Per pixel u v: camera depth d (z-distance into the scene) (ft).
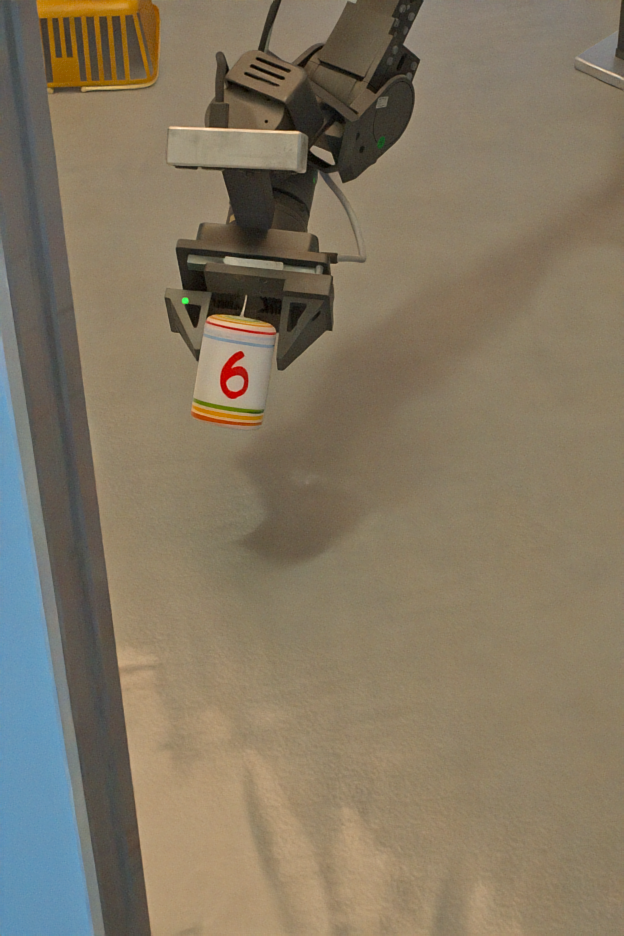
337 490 5.161
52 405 1.895
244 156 4.529
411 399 5.404
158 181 6.138
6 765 2.274
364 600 4.886
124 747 2.223
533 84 6.472
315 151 6.233
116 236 5.945
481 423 5.330
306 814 4.435
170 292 4.781
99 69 6.462
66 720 2.119
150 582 4.944
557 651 4.757
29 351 1.814
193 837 4.398
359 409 5.380
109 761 2.227
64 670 2.075
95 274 5.819
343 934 4.213
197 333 4.730
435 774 4.506
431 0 6.851
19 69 1.653
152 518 5.103
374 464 5.227
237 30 6.741
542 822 4.406
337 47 4.955
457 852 4.354
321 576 4.946
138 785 4.502
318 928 4.225
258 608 4.875
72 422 1.903
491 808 4.436
